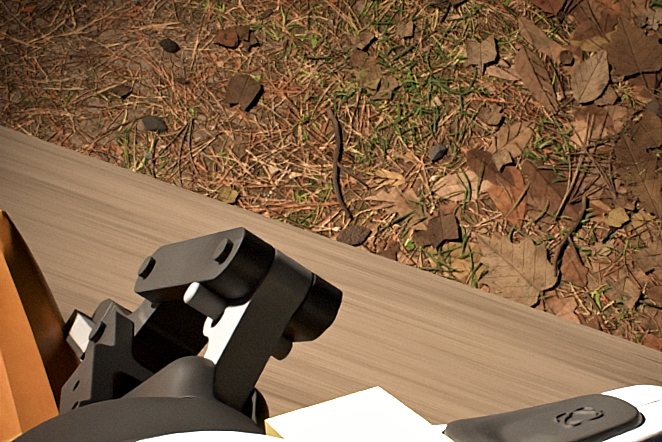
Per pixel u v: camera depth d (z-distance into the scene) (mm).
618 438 256
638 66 1512
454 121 1470
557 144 1469
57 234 538
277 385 524
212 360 336
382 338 534
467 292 544
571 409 271
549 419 269
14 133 551
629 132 1485
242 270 336
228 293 343
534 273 1416
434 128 1467
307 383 525
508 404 529
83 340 401
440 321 538
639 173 1466
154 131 1440
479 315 541
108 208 543
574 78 1498
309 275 343
